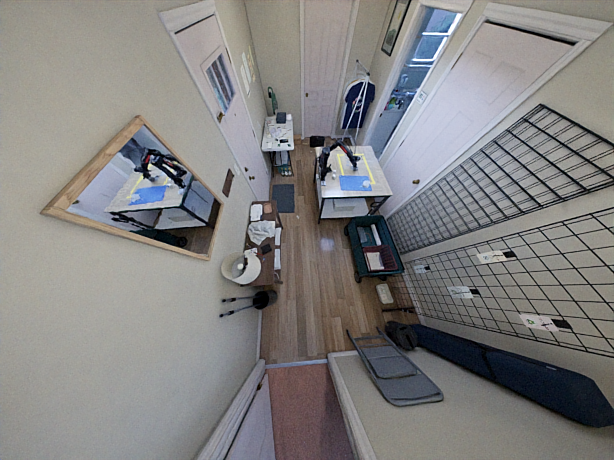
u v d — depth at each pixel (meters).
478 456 0.583
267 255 1.383
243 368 1.231
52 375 0.301
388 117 2.735
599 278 0.663
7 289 0.258
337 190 1.781
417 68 2.945
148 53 0.560
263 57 2.310
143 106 0.537
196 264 0.774
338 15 2.028
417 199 1.723
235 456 0.789
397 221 1.967
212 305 0.884
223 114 1.153
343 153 2.141
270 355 1.621
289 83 2.646
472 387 0.961
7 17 0.260
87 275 0.370
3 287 0.254
